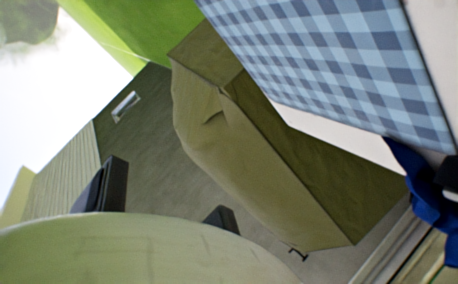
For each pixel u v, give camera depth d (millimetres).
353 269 1981
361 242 2063
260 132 892
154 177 4554
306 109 629
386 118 427
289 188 1070
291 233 1294
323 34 387
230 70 847
